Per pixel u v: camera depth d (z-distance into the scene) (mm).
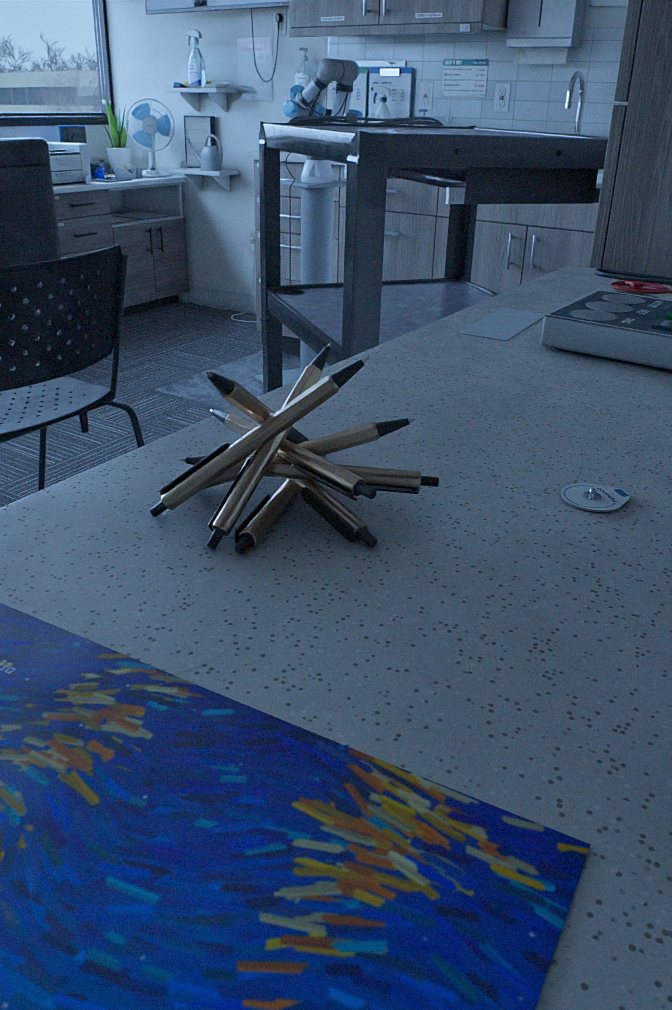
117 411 3133
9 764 263
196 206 4555
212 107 4251
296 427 544
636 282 996
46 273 1571
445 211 3134
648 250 1117
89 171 4063
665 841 241
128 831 240
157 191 4623
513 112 3423
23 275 1537
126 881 224
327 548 398
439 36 3473
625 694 303
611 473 487
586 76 3214
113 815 245
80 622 337
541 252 2988
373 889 224
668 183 1071
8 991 194
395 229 3280
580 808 252
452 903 220
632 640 334
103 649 319
